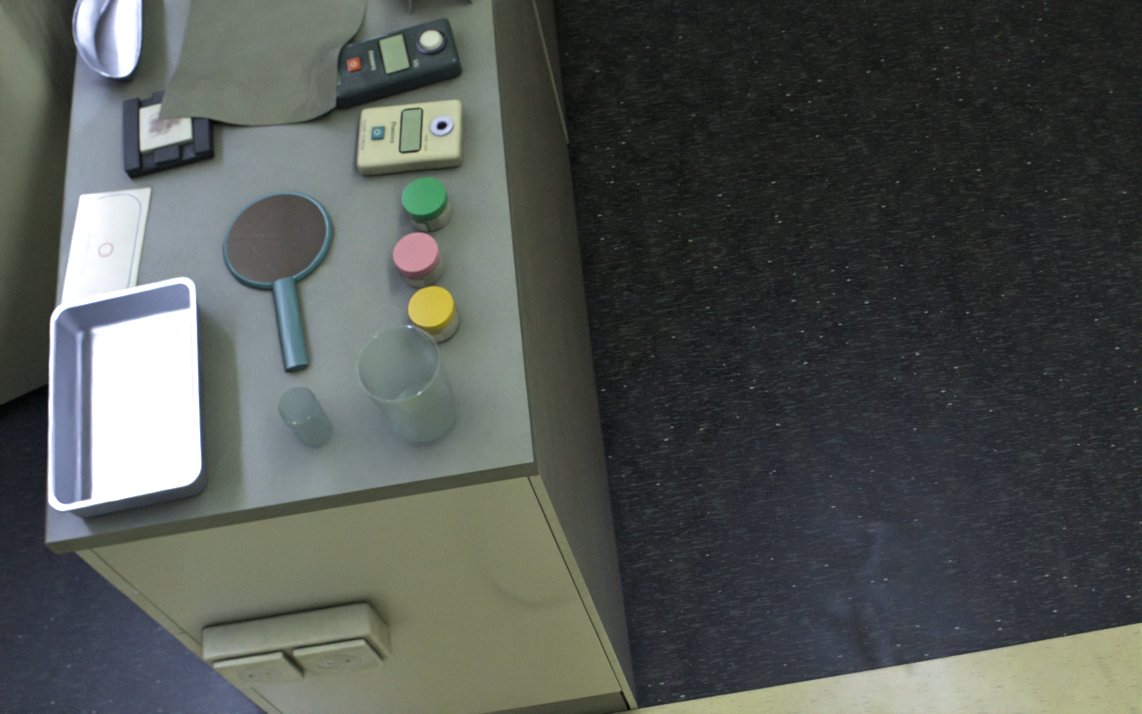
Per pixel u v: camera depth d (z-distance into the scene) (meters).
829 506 2.416
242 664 1.701
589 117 2.709
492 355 1.527
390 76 1.632
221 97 1.644
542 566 1.724
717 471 2.440
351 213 1.594
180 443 1.486
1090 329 2.539
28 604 2.350
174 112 1.625
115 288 1.559
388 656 1.786
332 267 1.568
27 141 2.006
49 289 2.283
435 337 1.521
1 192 2.062
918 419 2.475
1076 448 2.455
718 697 2.296
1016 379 2.503
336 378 1.517
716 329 2.539
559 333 1.970
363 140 1.602
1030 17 2.799
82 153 1.631
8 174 2.040
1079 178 2.657
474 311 1.546
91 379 1.515
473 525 1.591
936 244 2.603
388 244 1.578
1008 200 2.638
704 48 2.769
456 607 1.792
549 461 1.621
